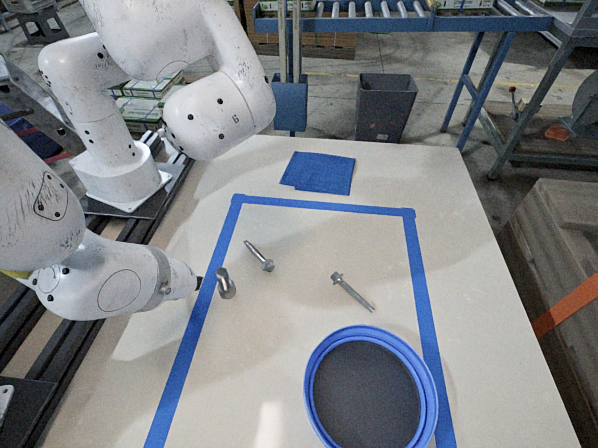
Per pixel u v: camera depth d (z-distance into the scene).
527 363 0.474
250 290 0.558
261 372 0.464
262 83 0.325
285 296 0.550
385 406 0.429
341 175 0.773
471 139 2.333
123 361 0.474
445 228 0.661
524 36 3.948
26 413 0.386
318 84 2.969
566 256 0.605
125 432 0.412
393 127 2.133
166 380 0.456
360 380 0.452
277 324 0.515
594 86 1.892
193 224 0.666
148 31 0.276
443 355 0.482
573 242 0.609
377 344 0.489
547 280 0.649
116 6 0.265
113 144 0.566
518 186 1.969
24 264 0.220
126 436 0.409
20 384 0.409
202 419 0.423
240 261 0.601
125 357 0.478
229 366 0.469
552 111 2.178
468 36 3.939
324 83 2.984
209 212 0.690
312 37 3.300
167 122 0.308
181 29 0.288
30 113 1.312
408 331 0.508
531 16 1.503
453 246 0.628
